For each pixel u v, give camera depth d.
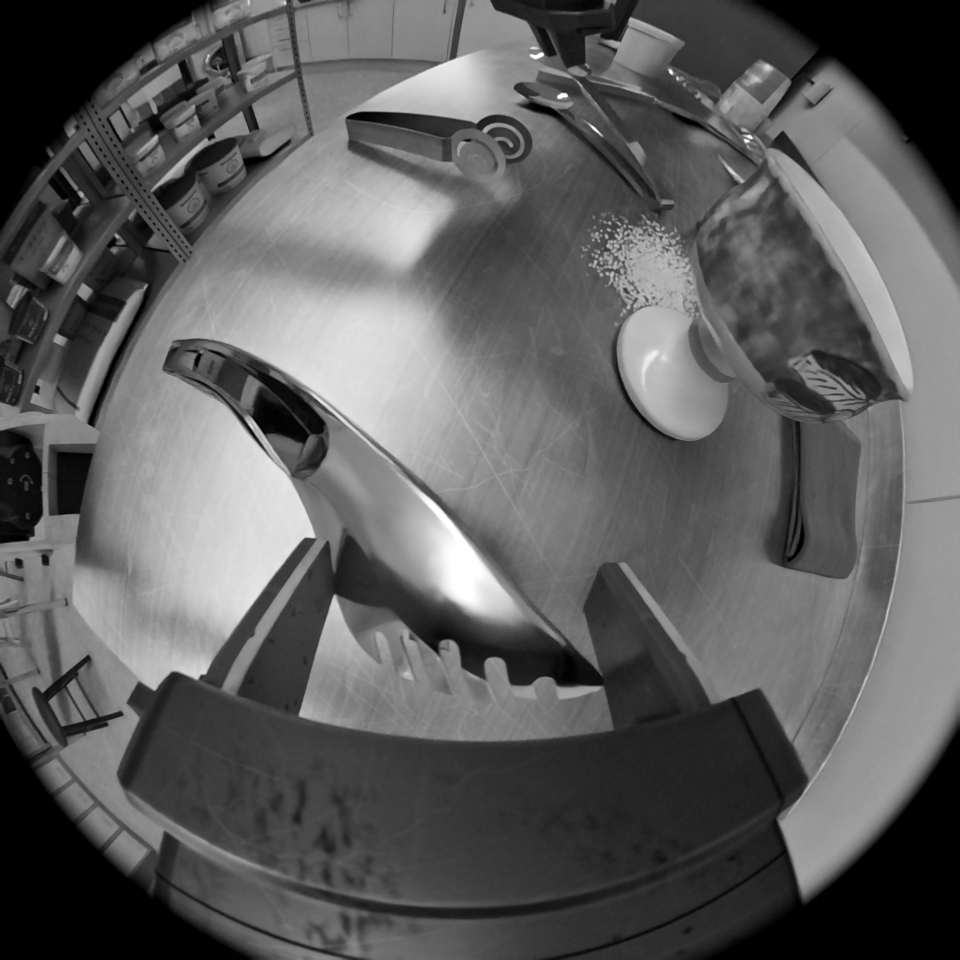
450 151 0.167
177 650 0.127
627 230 0.200
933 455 0.141
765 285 0.069
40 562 0.635
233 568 0.141
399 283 0.170
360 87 1.224
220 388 0.117
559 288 0.183
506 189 0.189
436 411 0.165
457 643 0.080
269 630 0.054
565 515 0.168
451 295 0.173
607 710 0.159
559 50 0.118
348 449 0.096
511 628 0.079
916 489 0.166
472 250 0.179
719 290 0.088
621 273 0.192
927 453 0.152
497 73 0.223
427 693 0.149
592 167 0.207
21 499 0.118
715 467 0.186
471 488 0.163
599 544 0.169
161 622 0.128
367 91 1.221
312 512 0.101
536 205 0.190
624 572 0.093
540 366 0.175
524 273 0.181
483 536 0.162
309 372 0.158
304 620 0.073
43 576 0.630
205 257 0.154
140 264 0.820
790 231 0.052
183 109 0.356
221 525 0.143
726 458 0.188
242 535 0.144
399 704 0.146
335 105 1.172
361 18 0.676
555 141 0.207
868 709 0.123
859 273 0.069
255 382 0.113
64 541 0.167
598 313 0.185
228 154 0.732
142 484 0.135
